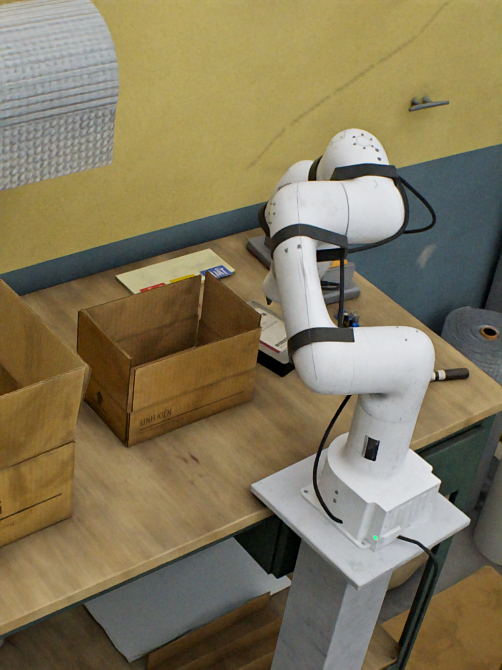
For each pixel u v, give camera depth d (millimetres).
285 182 1549
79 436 1600
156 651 2114
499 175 2453
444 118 2219
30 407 1287
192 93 1803
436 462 1765
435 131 2227
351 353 1303
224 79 1823
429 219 2397
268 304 1760
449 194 2385
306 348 1309
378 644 2241
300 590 1627
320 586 1582
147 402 1556
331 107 2011
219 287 1663
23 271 1825
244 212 2048
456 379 1792
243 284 1935
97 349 1568
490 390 1780
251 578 2328
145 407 1561
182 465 1576
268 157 1997
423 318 2619
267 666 2159
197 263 1960
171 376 1553
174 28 1699
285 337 1784
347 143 1412
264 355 1752
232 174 1971
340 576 1534
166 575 2311
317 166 1484
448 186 2366
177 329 1733
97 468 1554
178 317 1718
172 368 1544
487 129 2325
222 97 1846
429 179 2312
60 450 1386
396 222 1386
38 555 1423
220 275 1937
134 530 1473
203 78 1796
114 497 1515
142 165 1836
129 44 1669
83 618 2220
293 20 1828
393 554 1451
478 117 2282
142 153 1820
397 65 2043
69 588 1387
